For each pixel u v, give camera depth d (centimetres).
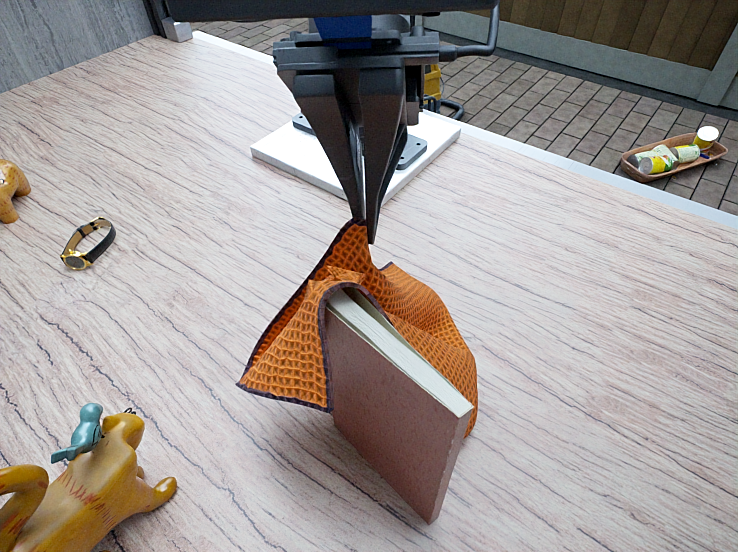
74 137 71.2
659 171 199.0
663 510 35.6
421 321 42.3
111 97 79.5
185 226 57.6
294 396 27.9
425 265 52.8
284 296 50.0
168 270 52.7
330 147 26.1
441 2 17.2
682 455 38.4
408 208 59.5
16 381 43.5
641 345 45.5
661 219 57.6
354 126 29.4
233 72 85.4
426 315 43.3
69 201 61.0
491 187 62.2
